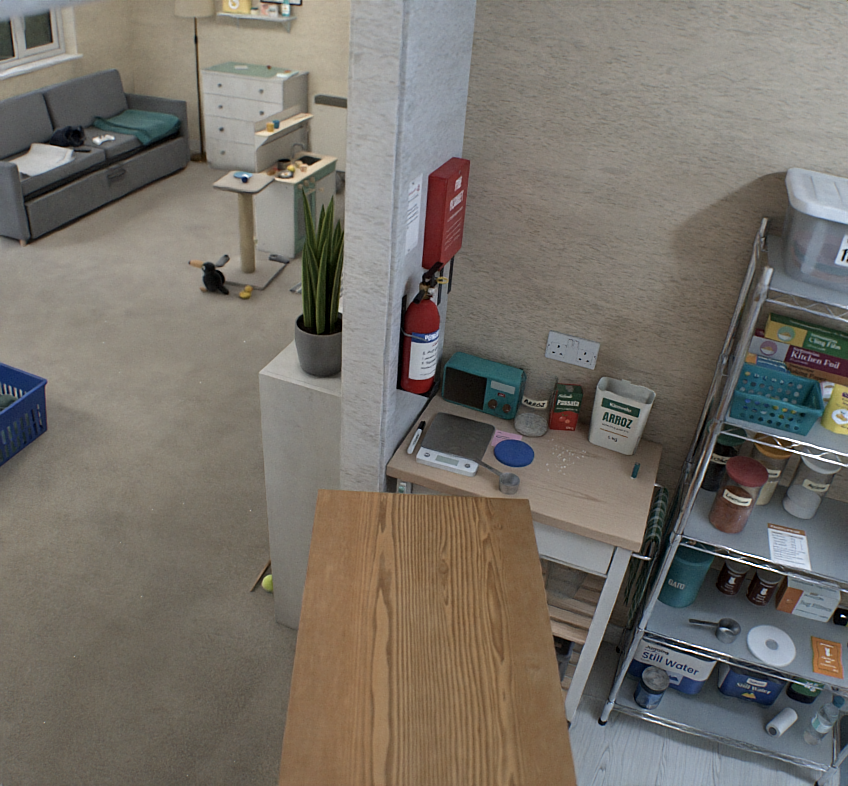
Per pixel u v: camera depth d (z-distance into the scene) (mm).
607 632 2624
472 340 2241
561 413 2148
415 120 1596
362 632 1445
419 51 1513
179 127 6191
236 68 6105
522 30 1750
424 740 1260
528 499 1803
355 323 1789
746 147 1691
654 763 2250
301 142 6391
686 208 1818
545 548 1957
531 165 1912
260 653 2514
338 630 1444
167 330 4214
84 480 3148
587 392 2183
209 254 5067
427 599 1526
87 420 3490
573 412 2145
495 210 2011
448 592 1546
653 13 1622
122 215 5549
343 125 6117
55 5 651
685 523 1856
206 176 6348
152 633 2538
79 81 5765
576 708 2414
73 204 5285
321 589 1526
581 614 2177
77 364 3870
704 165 1750
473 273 2130
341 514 1712
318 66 6107
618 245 1932
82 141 5550
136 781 2081
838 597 2076
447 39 1643
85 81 5820
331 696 1320
